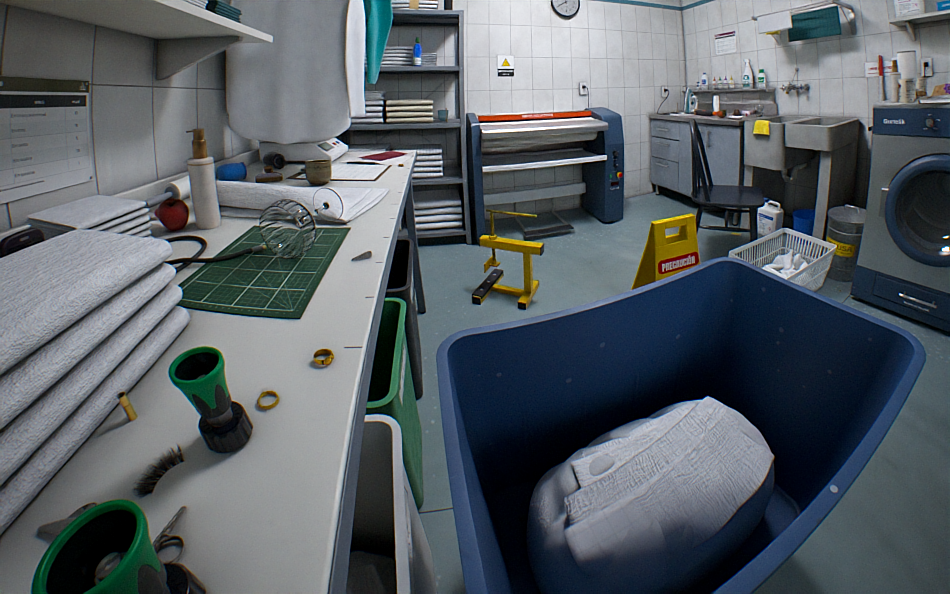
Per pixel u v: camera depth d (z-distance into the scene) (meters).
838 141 1.512
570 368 0.531
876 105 1.051
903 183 0.871
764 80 2.451
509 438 0.468
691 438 0.353
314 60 0.976
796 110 2.193
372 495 0.321
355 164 1.130
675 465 0.302
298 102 0.950
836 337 0.370
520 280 1.752
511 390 0.489
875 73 1.555
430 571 0.232
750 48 2.654
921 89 1.114
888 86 1.465
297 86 0.947
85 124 0.313
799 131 1.691
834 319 0.387
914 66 0.965
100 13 0.295
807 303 0.453
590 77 3.133
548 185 2.944
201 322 0.210
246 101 0.855
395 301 0.769
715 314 0.653
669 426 0.389
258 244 0.422
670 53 3.468
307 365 0.207
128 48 0.440
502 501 0.402
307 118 0.968
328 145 1.185
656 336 0.600
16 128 0.168
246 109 0.853
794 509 0.248
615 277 1.729
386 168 1.081
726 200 1.726
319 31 0.983
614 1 3.269
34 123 0.202
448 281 1.718
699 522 0.210
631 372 0.571
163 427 0.085
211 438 0.090
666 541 0.196
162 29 0.465
